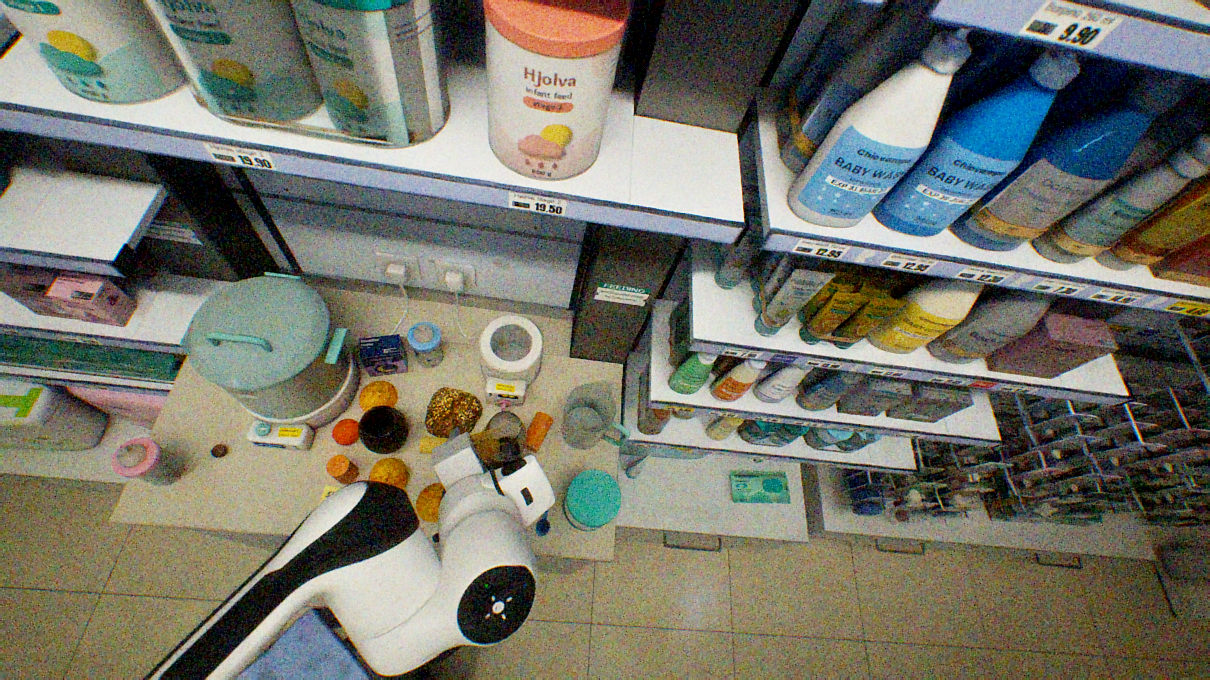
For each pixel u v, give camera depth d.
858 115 0.509
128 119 0.524
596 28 0.452
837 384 1.032
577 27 0.448
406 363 1.171
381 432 1.108
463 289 1.234
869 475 1.699
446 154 0.572
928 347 0.913
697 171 0.626
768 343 0.867
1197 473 1.261
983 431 1.193
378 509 0.466
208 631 0.404
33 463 1.409
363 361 1.092
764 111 0.698
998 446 1.314
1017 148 0.521
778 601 1.950
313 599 1.710
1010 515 1.889
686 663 1.807
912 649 1.953
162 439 1.038
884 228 0.635
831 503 1.872
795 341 0.878
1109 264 0.666
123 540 1.696
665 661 1.799
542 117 0.505
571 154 0.554
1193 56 0.397
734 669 1.824
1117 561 2.075
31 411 1.253
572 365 1.259
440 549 0.548
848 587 2.016
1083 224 0.609
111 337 0.962
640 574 1.912
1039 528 1.966
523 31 0.434
